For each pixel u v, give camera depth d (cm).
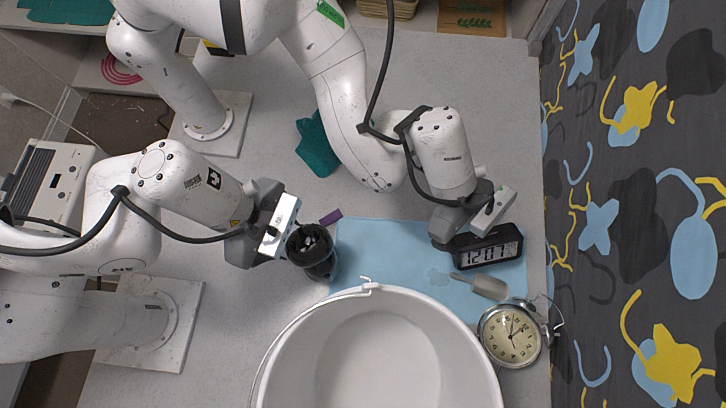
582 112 68.0
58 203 107.7
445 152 47.9
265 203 52.2
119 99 179.1
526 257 76.8
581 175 66.0
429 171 51.7
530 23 106.0
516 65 92.7
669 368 41.9
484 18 122.7
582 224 63.8
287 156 85.9
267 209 53.0
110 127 174.0
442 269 76.2
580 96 69.5
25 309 44.3
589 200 62.4
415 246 78.0
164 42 61.7
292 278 76.6
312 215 81.0
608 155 58.3
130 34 57.7
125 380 70.9
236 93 90.3
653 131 48.7
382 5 118.5
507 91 90.3
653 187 47.6
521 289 74.5
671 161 45.0
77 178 110.3
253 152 86.4
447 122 46.5
